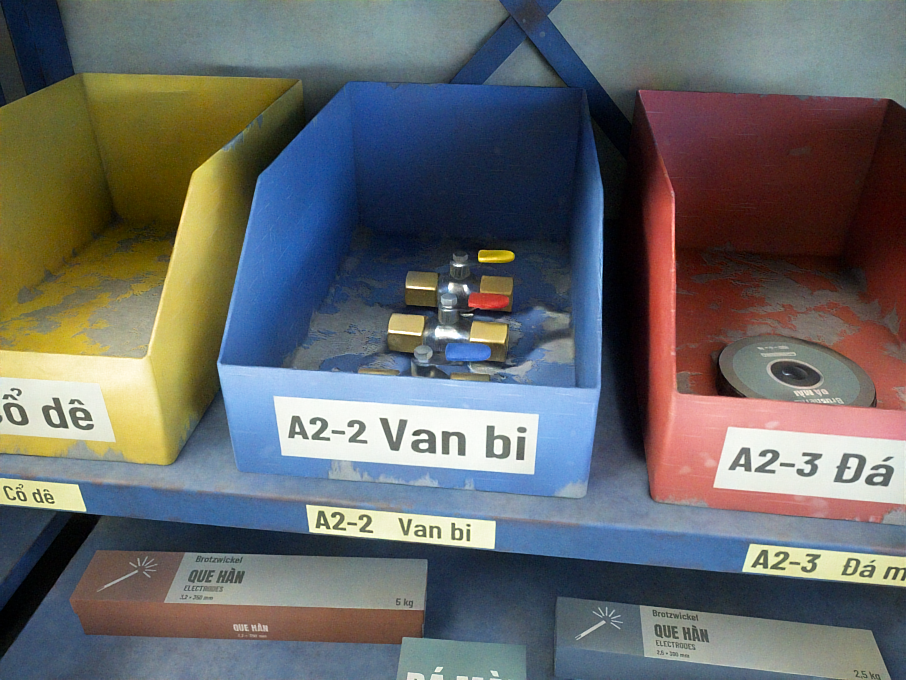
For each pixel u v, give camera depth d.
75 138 0.690
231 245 0.532
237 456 0.448
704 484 0.422
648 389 0.473
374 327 0.593
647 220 0.528
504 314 0.611
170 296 0.443
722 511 0.430
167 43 0.764
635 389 0.531
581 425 0.409
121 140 0.723
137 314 0.608
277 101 0.613
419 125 0.685
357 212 0.733
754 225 0.700
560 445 0.417
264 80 0.679
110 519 0.938
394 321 0.542
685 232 0.711
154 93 0.696
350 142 0.687
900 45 0.689
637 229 0.578
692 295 0.640
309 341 0.575
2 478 0.456
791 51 0.702
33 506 0.466
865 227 0.658
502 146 0.687
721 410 0.395
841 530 0.418
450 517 0.431
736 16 0.692
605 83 0.736
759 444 0.403
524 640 0.794
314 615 0.766
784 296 0.639
